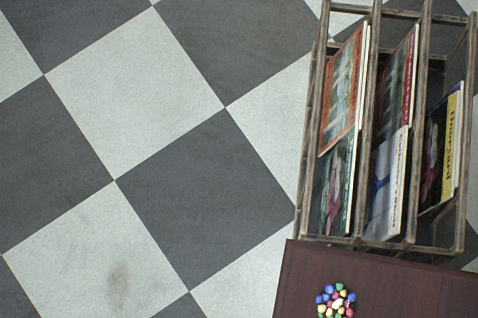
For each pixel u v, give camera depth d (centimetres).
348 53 226.3
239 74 261.3
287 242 189.6
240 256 250.8
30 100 259.2
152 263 250.2
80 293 248.4
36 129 257.5
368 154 203.2
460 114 213.2
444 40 264.0
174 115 258.7
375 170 228.9
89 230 251.9
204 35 263.6
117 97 259.6
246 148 257.0
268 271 250.1
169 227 252.3
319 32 214.5
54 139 257.0
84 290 248.5
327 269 187.8
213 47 262.9
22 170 255.1
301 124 258.5
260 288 249.1
